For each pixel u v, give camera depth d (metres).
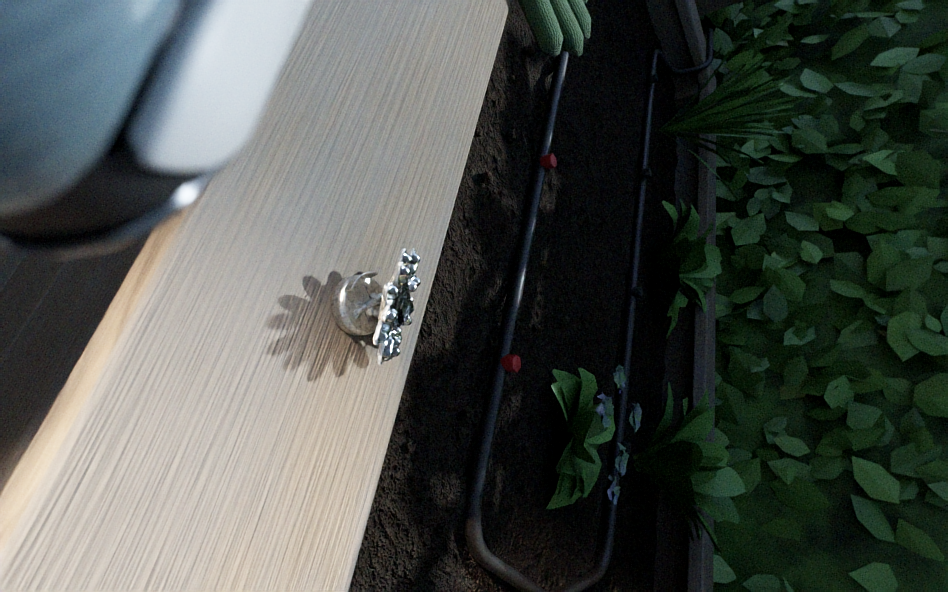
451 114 0.260
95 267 0.305
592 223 0.593
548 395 0.456
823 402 0.803
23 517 0.113
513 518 0.400
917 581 0.660
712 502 0.608
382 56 0.221
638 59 0.808
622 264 0.668
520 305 0.439
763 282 0.907
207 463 0.146
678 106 1.024
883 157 0.863
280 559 0.162
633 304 0.646
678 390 0.771
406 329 0.220
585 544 0.502
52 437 0.121
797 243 0.895
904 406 0.748
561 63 0.523
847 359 0.813
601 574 0.497
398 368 0.214
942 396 0.712
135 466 0.131
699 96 0.978
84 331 0.262
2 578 0.109
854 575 0.684
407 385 0.315
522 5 0.328
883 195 0.856
